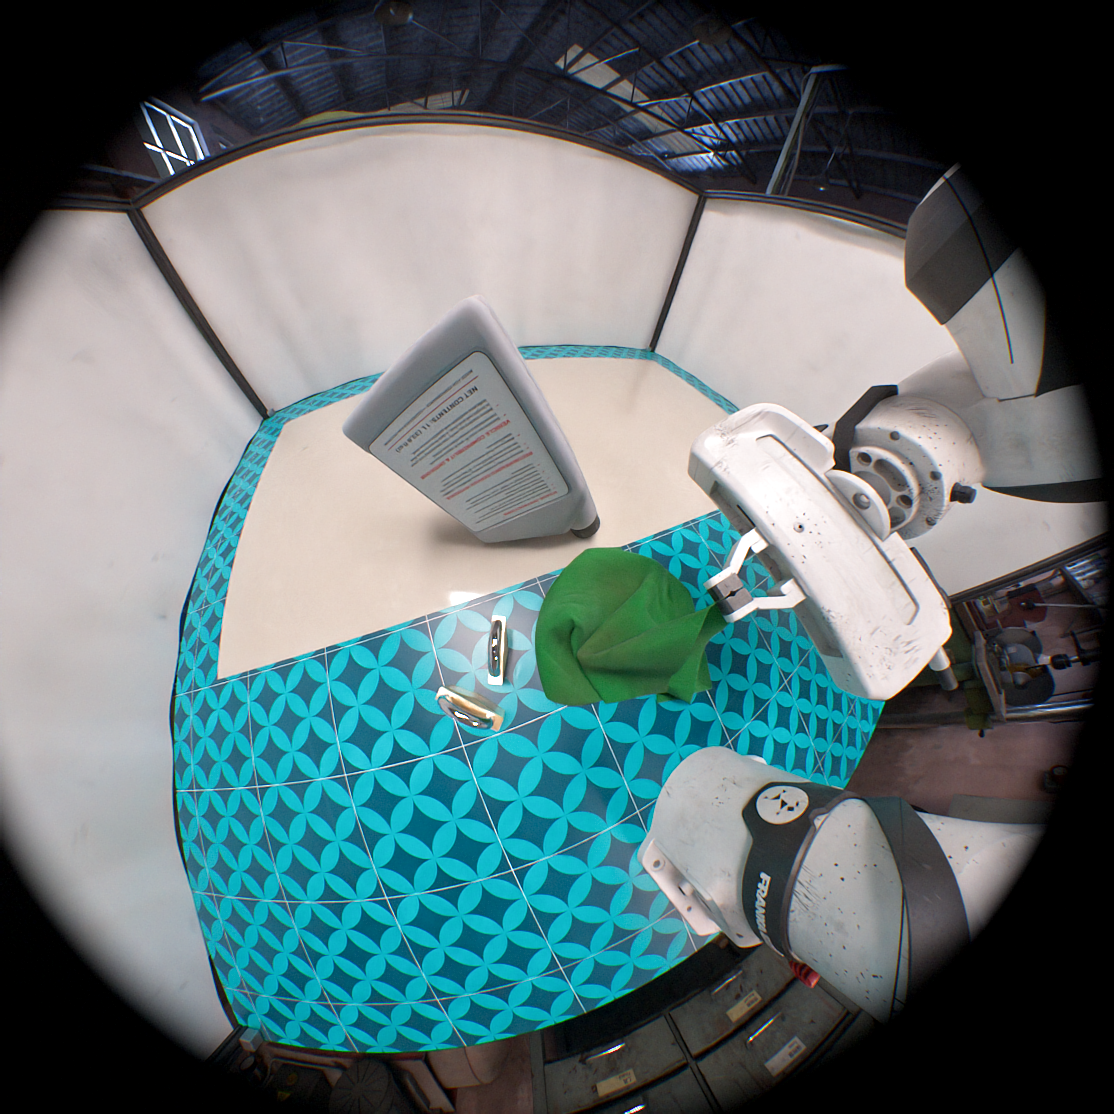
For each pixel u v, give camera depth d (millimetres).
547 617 232
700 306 515
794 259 222
